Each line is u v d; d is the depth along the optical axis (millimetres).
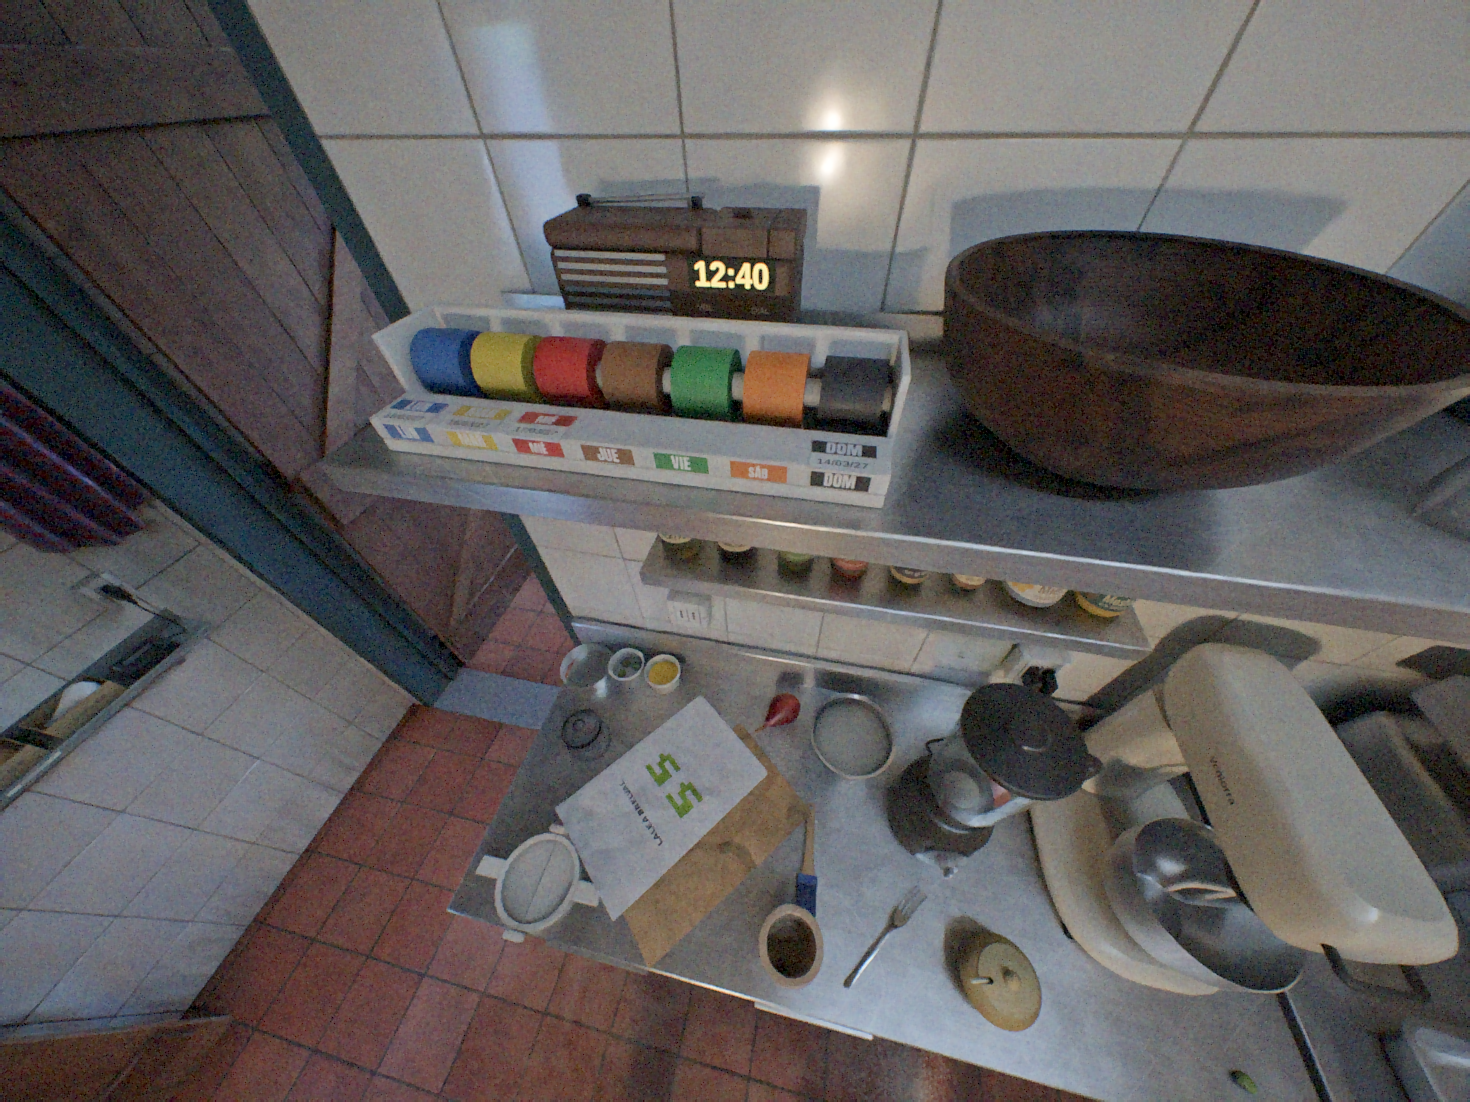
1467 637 262
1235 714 584
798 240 360
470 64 397
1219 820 578
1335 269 305
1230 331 354
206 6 1012
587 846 845
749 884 807
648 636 1045
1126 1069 652
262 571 1292
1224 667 622
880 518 307
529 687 2027
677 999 1341
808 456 305
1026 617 609
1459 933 746
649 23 358
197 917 1337
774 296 379
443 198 480
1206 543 286
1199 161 352
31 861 1023
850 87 361
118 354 973
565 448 330
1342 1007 691
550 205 465
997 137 366
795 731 991
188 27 990
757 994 712
